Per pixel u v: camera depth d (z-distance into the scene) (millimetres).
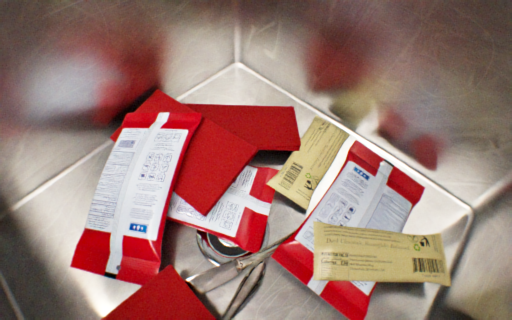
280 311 297
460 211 376
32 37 266
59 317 278
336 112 456
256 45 492
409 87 345
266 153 425
